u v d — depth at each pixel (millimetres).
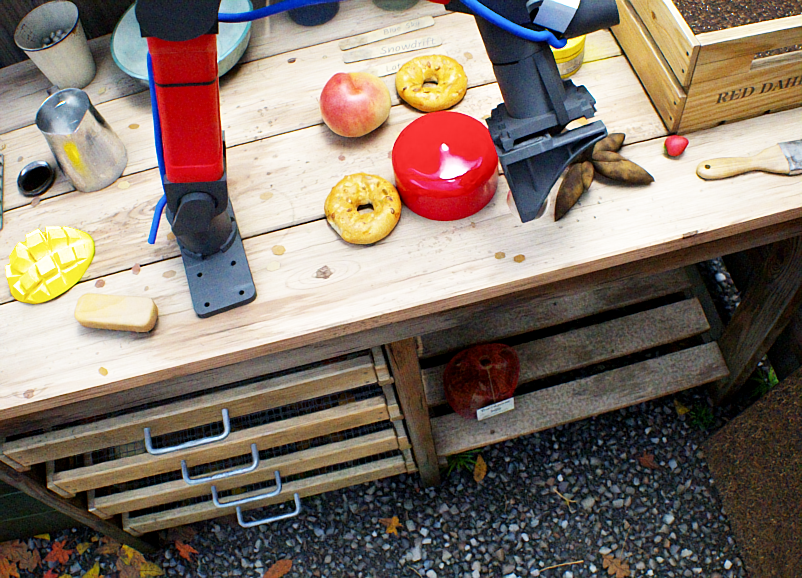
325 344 922
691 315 1590
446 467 1649
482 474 1634
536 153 726
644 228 888
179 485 1299
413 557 1570
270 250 918
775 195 893
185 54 647
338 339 919
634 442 1645
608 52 1016
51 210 979
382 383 1111
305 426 1178
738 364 1478
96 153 942
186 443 1041
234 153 991
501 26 645
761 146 927
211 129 739
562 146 742
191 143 750
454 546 1581
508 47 695
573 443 1659
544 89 716
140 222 955
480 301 920
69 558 1627
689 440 1628
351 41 1061
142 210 964
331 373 1045
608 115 967
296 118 1008
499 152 735
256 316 880
